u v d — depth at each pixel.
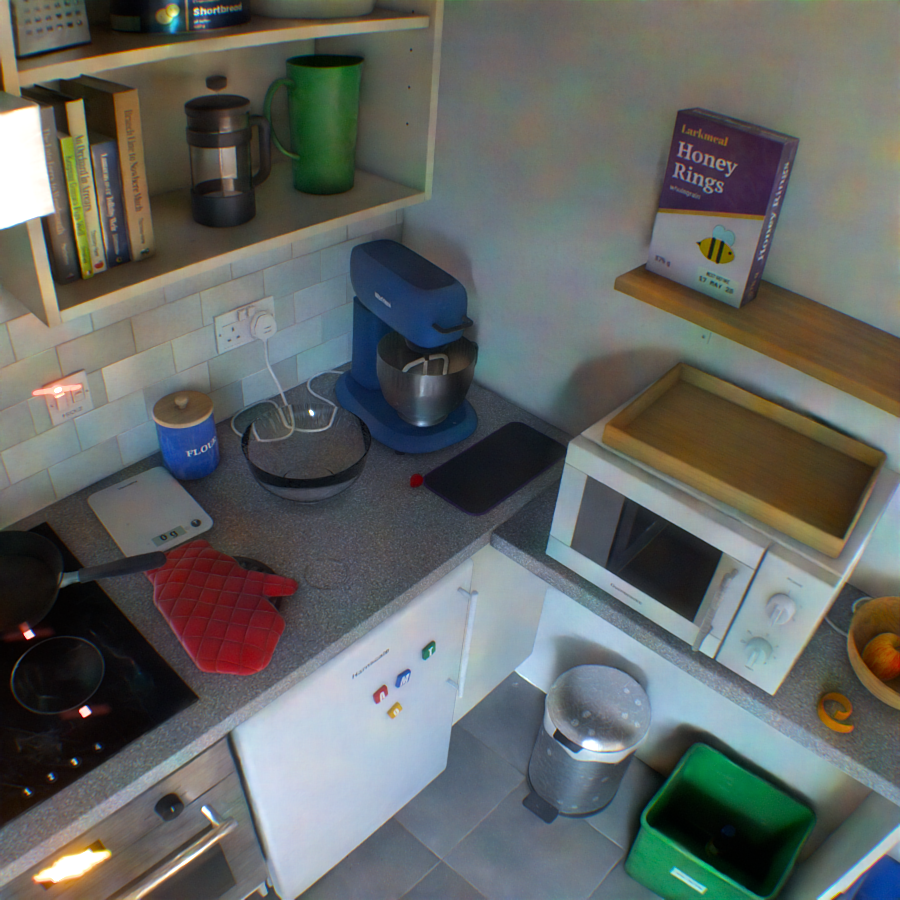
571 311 1.570
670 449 1.206
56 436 1.348
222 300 1.504
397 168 1.343
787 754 1.649
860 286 1.141
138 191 0.987
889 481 1.184
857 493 1.145
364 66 1.288
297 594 1.276
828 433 1.236
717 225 1.116
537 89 1.392
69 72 0.787
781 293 1.212
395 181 1.360
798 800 1.622
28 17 0.787
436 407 1.548
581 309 1.550
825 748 1.087
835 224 1.127
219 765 1.116
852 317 1.166
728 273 1.137
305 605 1.258
